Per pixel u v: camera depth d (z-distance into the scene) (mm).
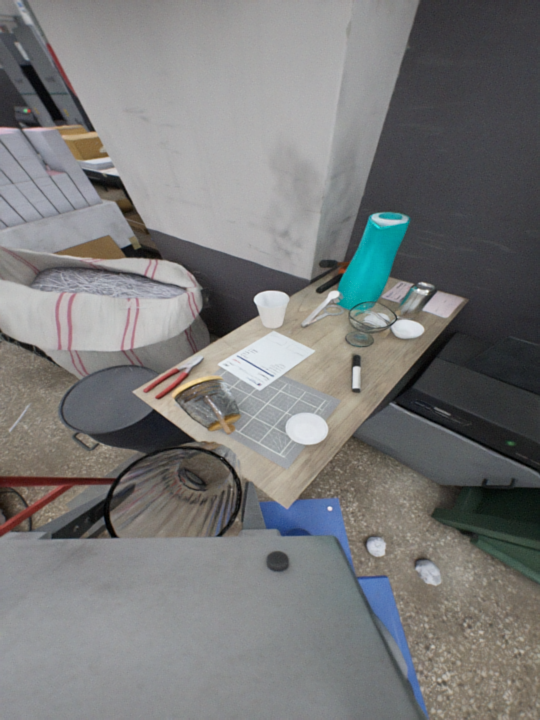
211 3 433
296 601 53
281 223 717
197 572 61
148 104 656
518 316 729
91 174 2009
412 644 832
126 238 1409
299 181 591
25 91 3910
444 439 775
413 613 880
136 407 804
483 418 618
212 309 1501
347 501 1117
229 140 609
